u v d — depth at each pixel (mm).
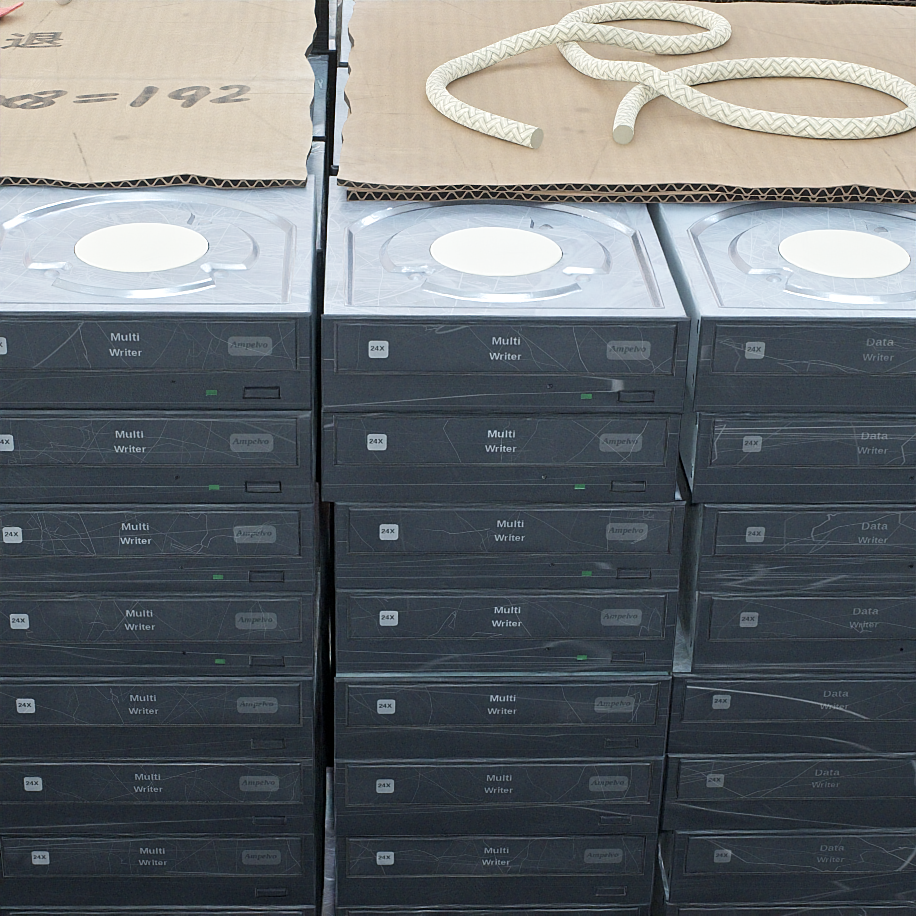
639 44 1084
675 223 898
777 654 875
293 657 863
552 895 929
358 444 820
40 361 796
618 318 799
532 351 802
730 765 900
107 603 847
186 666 863
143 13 1172
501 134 959
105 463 817
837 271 849
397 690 871
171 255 845
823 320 804
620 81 1052
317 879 1002
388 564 847
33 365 797
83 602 846
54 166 928
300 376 805
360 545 842
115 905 923
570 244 871
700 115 1003
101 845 906
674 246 877
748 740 895
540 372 807
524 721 881
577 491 834
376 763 888
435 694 873
